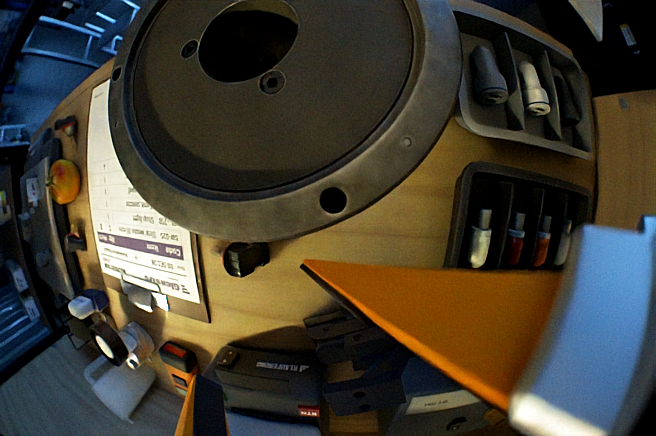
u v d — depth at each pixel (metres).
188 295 0.225
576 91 0.090
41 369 0.202
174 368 0.244
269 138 0.070
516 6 0.179
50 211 0.203
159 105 0.072
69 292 0.238
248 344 0.236
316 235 0.191
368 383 0.106
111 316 0.285
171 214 0.077
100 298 0.256
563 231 0.134
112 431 0.180
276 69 0.064
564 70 0.093
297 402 0.164
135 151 0.073
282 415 0.175
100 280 0.265
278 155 0.071
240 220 0.074
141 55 0.066
